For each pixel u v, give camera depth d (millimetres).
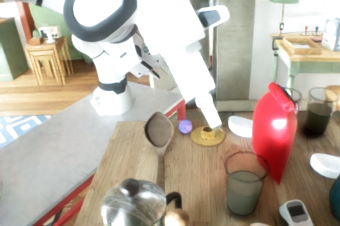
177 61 402
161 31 377
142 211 334
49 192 796
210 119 420
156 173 626
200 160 655
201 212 525
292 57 1647
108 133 1045
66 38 3498
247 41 2178
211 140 712
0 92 3255
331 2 1942
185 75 393
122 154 691
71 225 1557
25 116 2680
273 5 2004
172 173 623
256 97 2452
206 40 2682
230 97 2471
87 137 1030
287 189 556
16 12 3456
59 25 3355
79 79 3389
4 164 915
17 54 3615
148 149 702
